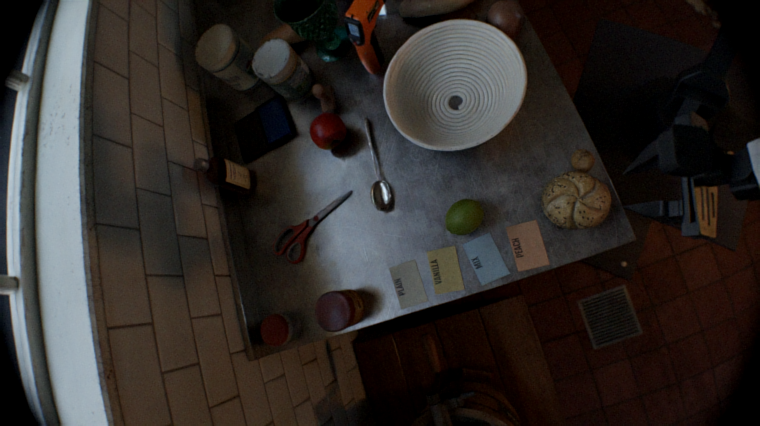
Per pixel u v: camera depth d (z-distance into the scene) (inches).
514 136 24.94
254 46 33.80
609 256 51.85
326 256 27.97
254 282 29.45
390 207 26.96
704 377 45.15
